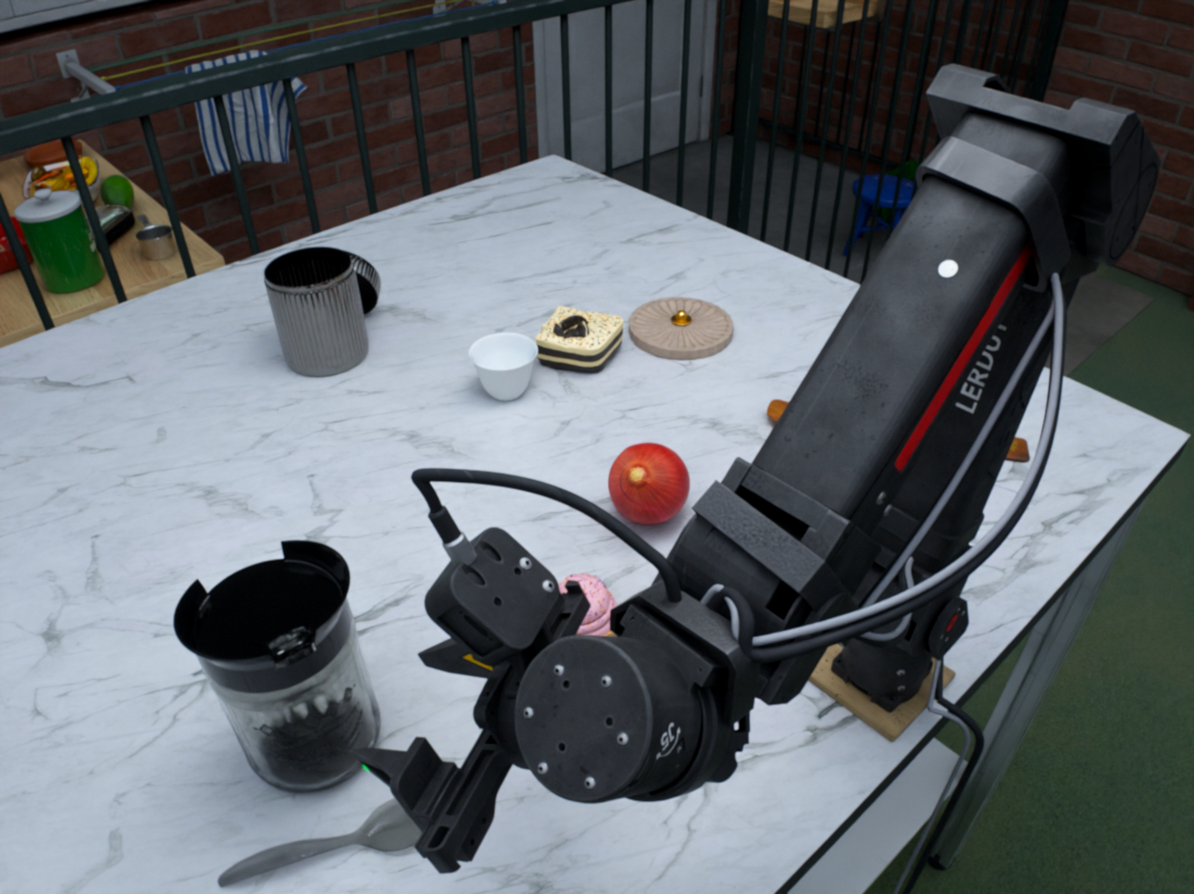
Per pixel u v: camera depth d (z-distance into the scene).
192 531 0.780
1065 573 0.734
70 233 1.283
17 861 0.540
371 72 2.790
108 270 1.226
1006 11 2.979
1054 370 0.371
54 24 2.229
